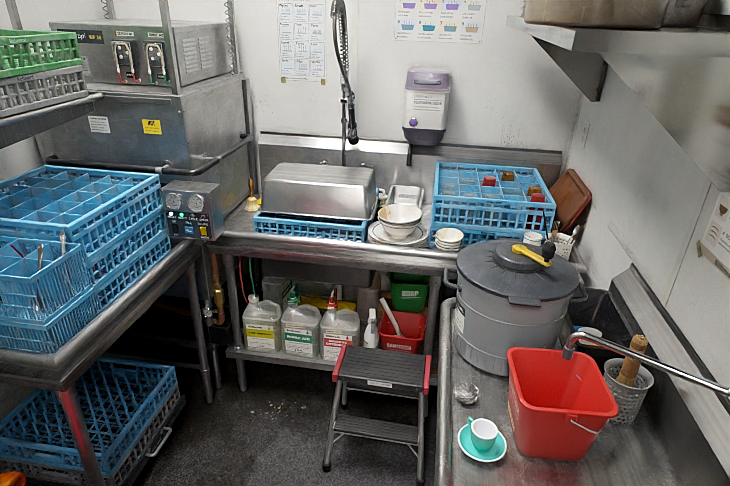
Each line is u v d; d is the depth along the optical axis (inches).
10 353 52.63
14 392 83.50
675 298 50.39
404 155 98.59
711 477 38.54
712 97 39.22
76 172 75.28
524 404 41.44
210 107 82.32
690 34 35.91
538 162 95.07
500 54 89.60
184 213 75.02
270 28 94.01
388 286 115.91
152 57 74.84
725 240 42.80
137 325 117.43
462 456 45.17
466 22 88.10
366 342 89.02
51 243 56.86
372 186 88.07
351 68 94.93
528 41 87.91
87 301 58.19
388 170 100.55
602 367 52.51
